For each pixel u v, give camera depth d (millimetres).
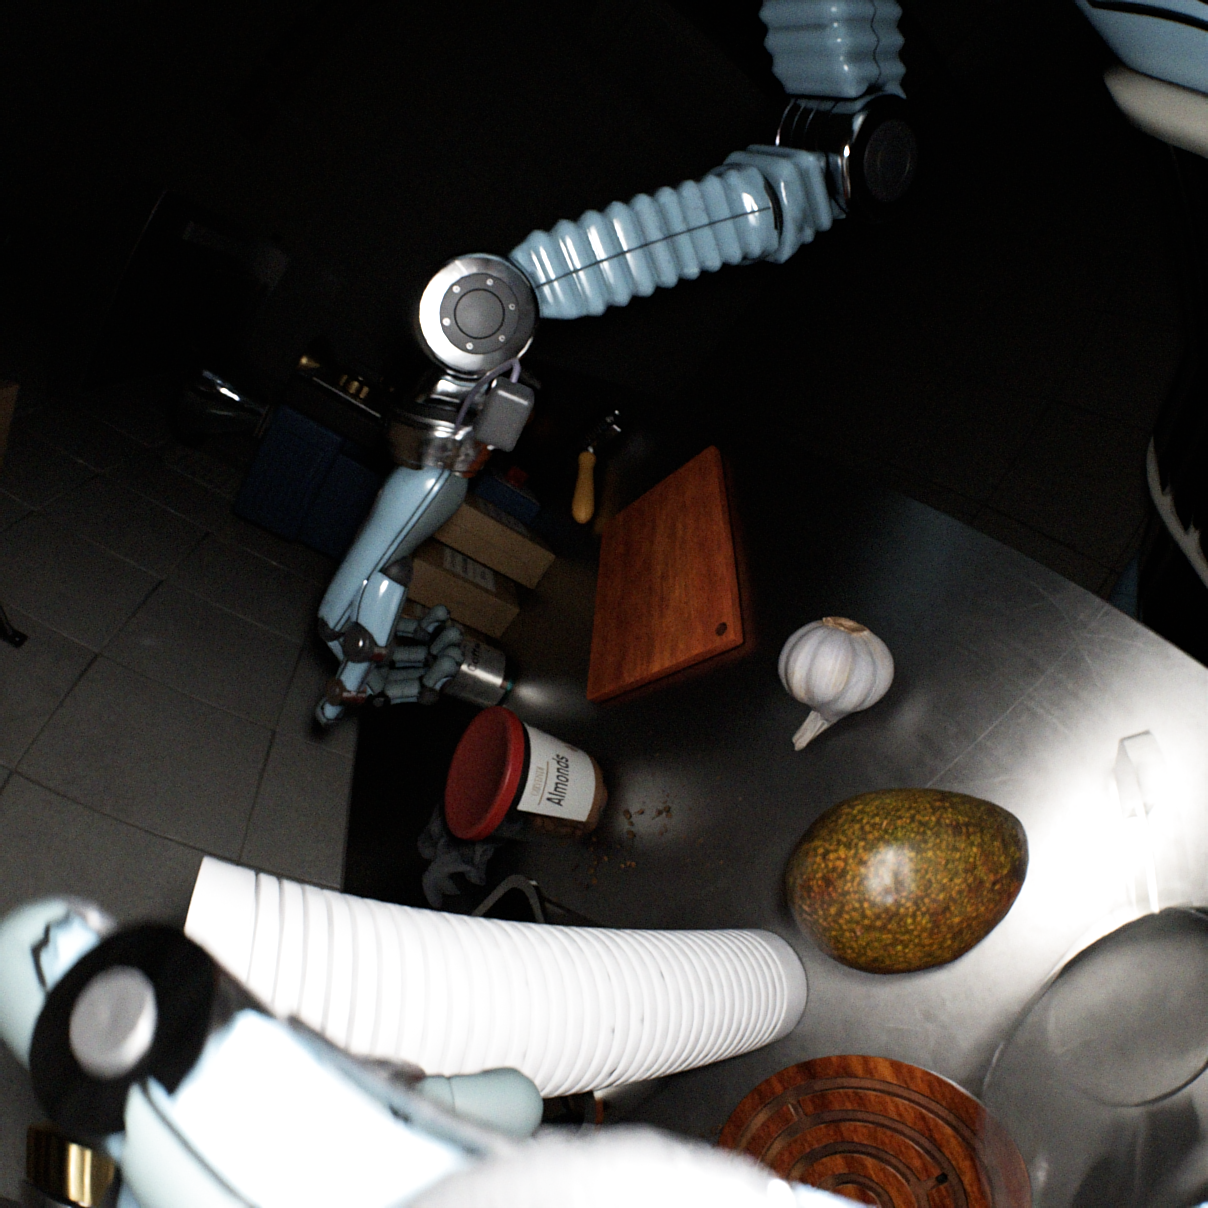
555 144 1623
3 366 595
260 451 659
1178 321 602
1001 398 978
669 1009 139
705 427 478
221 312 1217
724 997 156
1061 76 932
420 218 1651
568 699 459
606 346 2136
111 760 376
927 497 1074
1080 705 152
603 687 406
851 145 210
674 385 2312
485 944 125
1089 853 126
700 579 369
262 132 1246
